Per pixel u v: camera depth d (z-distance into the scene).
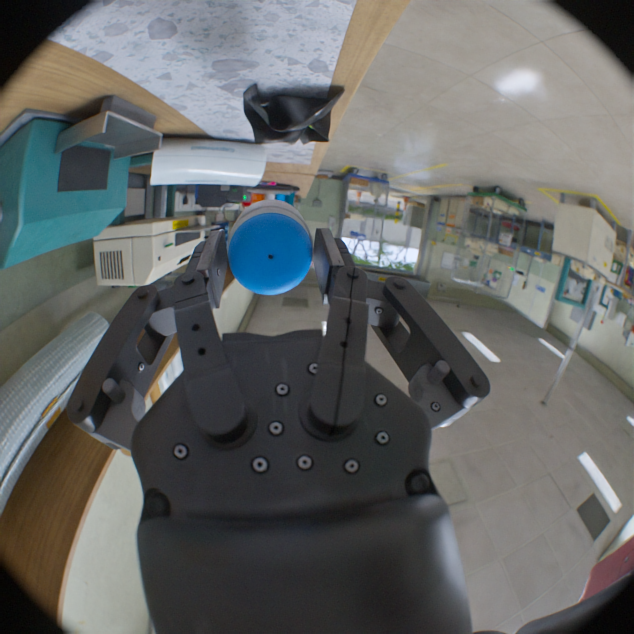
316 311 5.120
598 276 1.719
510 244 4.435
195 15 0.056
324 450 0.056
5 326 0.249
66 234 0.240
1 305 0.231
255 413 0.059
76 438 0.361
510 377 3.530
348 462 0.054
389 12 0.064
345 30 0.094
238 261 0.107
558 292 2.023
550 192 1.955
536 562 0.833
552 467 1.750
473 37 0.393
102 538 0.445
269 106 0.243
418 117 1.525
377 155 3.080
